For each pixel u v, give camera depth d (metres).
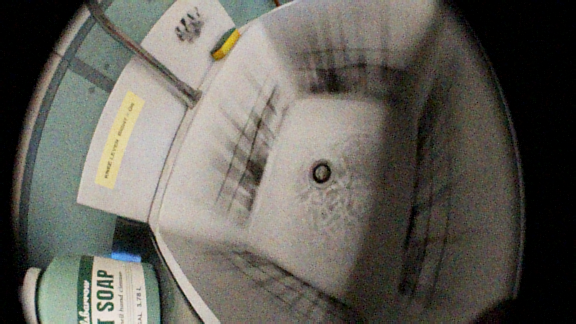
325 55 0.330
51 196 0.120
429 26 0.099
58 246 0.143
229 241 0.459
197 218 0.371
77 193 0.176
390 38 0.186
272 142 0.525
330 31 0.258
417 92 0.243
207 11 0.253
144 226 0.332
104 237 0.251
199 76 0.332
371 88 0.341
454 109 0.108
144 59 0.184
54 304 0.063
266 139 0.497
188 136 0.296
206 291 0.189
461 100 0.086
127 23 0.135
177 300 0.198
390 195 0.329
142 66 0.206
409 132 0.311
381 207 0.338
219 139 0.361
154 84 0.247
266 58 0.387
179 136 0.323
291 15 0.257
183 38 0.248
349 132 0.418
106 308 0.132
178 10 0.198
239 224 0.501
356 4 0.165
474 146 0.074
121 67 0.177
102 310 0.126
